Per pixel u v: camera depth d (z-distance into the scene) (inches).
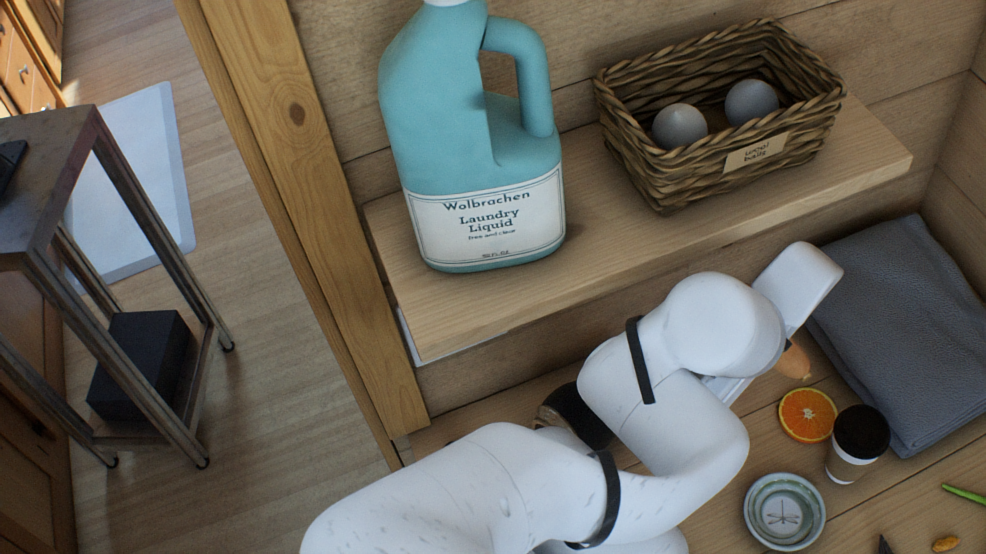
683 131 26.14
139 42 131.59
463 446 19.90
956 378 35.45
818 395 39.06
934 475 35.90
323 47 23.93
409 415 39.49
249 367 88.49
